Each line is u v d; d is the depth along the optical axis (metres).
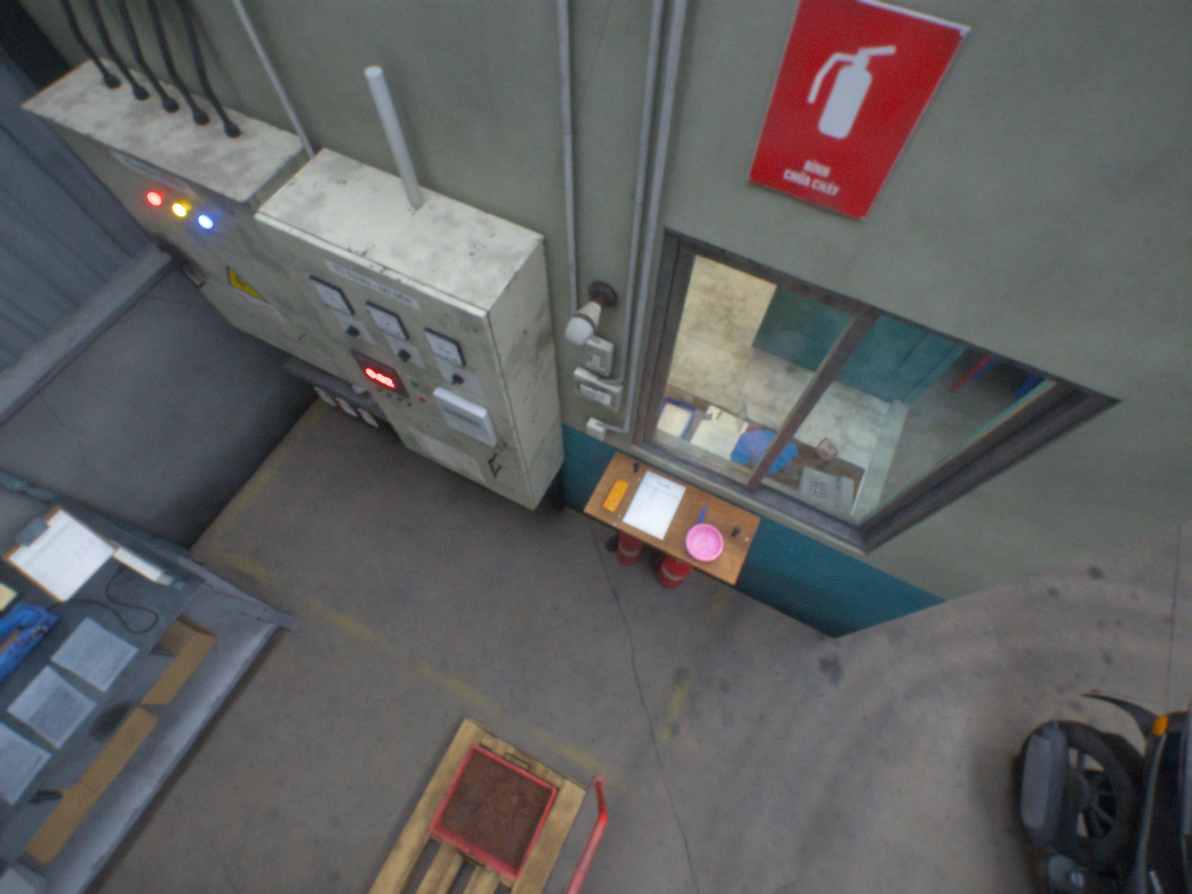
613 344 1.536
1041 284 0.867
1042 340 0.942
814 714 2.580
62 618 1.931
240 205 1.383
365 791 2.421
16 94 1.648
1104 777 2.175
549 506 2.978
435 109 1.142
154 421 2.371
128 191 1.635
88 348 2.019
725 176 0.965
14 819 1.728
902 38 0.693
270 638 2.675
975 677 2.660
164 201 1.575
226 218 1.480
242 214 1.418
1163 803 1.830
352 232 1.294
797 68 0.774
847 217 0.923
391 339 1.525
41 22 1.538
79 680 1.851
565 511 2.968
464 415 1.664
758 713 2.578
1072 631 2.757
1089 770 2.301
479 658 2.655
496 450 1.891
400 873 2.193
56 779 1.807
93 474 2.231
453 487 3.013
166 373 2.329
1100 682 2.661
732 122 0.882
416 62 1.068
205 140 1.408
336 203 1.332
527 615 2.741
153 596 1.967
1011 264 0.863
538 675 2.628
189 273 1.986
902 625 2.754
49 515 2.079
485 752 2.232
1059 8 0.613
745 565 2.461
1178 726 1.886
